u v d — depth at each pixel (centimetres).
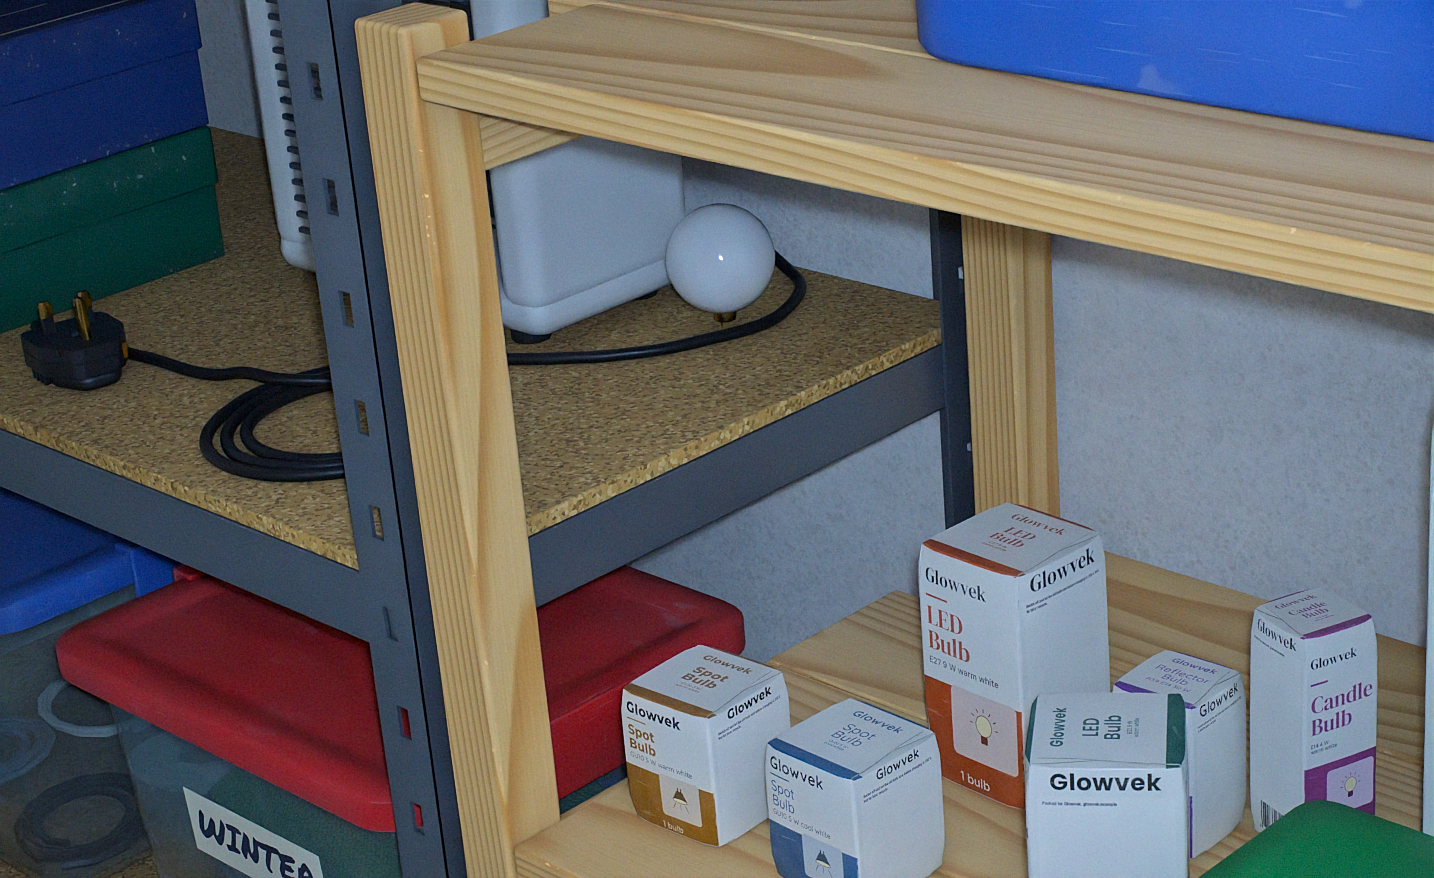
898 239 152.1
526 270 143.5
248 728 140.6
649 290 149.8
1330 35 89.2
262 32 152.9
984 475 146.0
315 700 143.6
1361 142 88.9
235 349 150.0
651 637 147.2
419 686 123.3
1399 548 134.9
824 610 166.9
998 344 142.2
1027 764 103.3
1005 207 89.4
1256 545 141.3
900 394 143.3
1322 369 134.6
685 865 120.0
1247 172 87.0
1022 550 119.8
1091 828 103.1
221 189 178.3
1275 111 91.8
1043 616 119.0
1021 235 139.7
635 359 143.8
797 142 95.2
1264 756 116.4
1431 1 86.1
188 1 159.0
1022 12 98.0
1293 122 91.5
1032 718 105.9
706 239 142.1
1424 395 130.9
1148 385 142.8
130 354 149.2
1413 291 79.4
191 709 143.1
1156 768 101.8
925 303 148.2
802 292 149.8
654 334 147.0
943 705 123.4
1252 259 83.0
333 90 113.0
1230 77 92.6
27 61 152.1
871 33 106.6
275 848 144.9
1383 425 133.2
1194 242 84.4
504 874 123.5
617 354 143.4
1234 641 135.3
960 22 100.2
